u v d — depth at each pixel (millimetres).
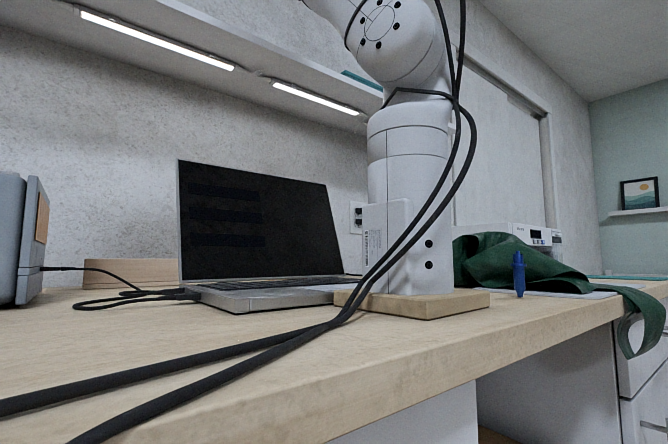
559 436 610
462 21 341
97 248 691
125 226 725
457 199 1545
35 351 187
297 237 639
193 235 519
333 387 151
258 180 638
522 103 2256
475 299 335
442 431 230
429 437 221
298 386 140
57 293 513
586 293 472
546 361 635
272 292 370
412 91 370
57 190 659
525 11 1968
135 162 748
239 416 123
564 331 330
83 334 230
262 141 952
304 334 203
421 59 355
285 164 993
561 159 2520
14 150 625
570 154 2664
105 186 709
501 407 695
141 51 708
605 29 2122
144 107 769
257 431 127
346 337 221
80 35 657
